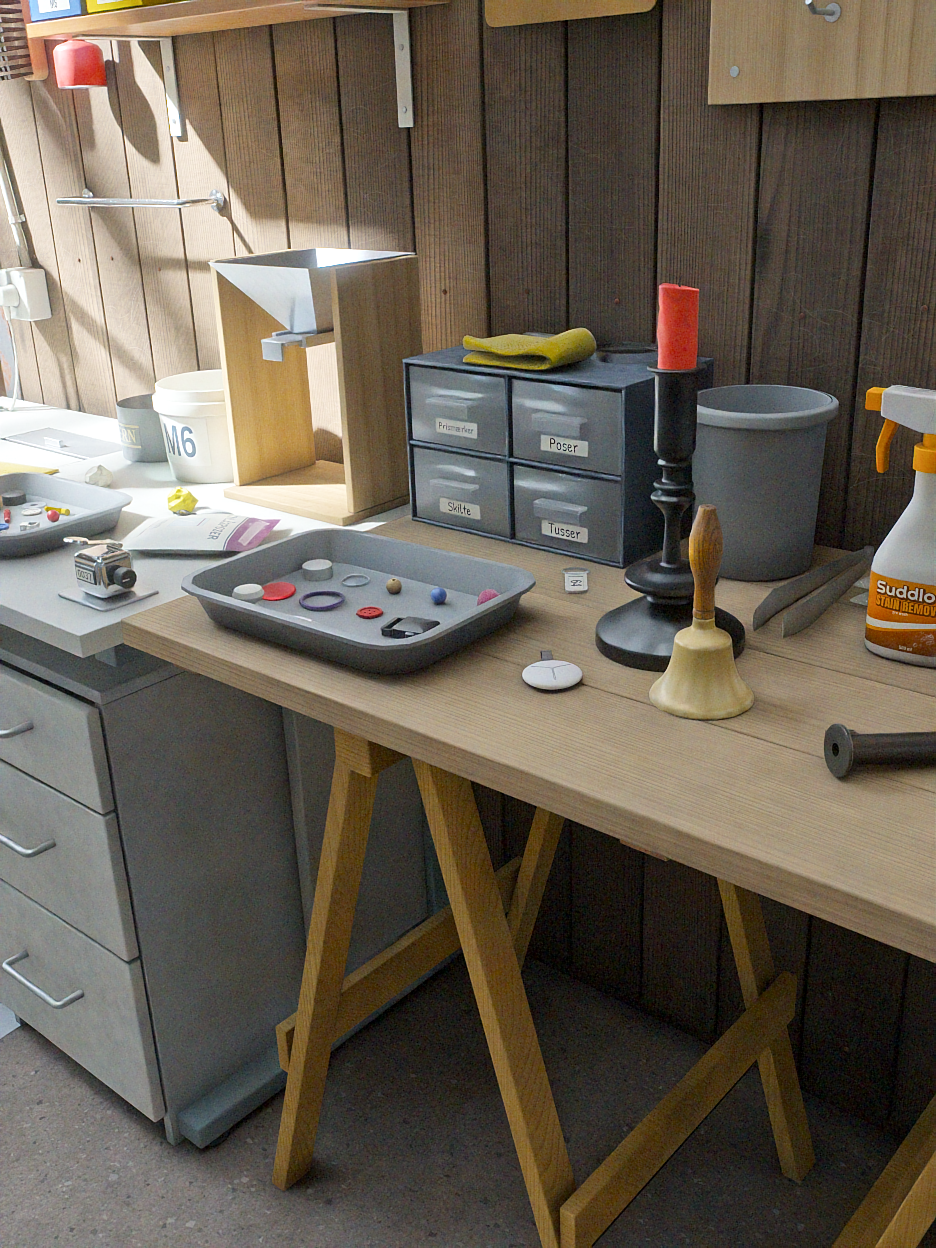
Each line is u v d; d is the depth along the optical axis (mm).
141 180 1915
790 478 1187
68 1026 1629
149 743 1399
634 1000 1779
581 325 1461
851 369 1258
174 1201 1494
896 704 968
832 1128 1560
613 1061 1685
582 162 1391
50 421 2138
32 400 2332
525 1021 1144
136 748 1386
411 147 1544
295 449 1718
